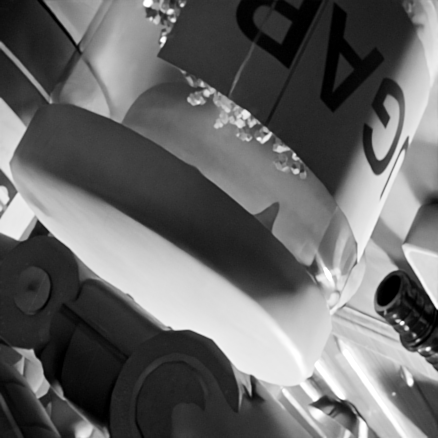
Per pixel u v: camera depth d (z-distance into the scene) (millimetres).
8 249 160
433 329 325
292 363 181
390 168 193
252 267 164
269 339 175
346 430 637
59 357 148
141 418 136
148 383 137
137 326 147
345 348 489
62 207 189
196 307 191
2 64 331
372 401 559
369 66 179
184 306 198
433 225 266
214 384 135
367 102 179
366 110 179
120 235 178
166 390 136
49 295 151
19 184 196
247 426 131
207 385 135
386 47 181
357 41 177
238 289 163
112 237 184
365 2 178
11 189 352
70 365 146
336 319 425
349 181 179
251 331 179
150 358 140
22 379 165
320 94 172
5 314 153
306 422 769
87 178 164
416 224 271
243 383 141
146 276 196
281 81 169
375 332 406
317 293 177
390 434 608
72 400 149
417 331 326
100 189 163
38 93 347
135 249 180
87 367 145
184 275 173
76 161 165
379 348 428
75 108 173
